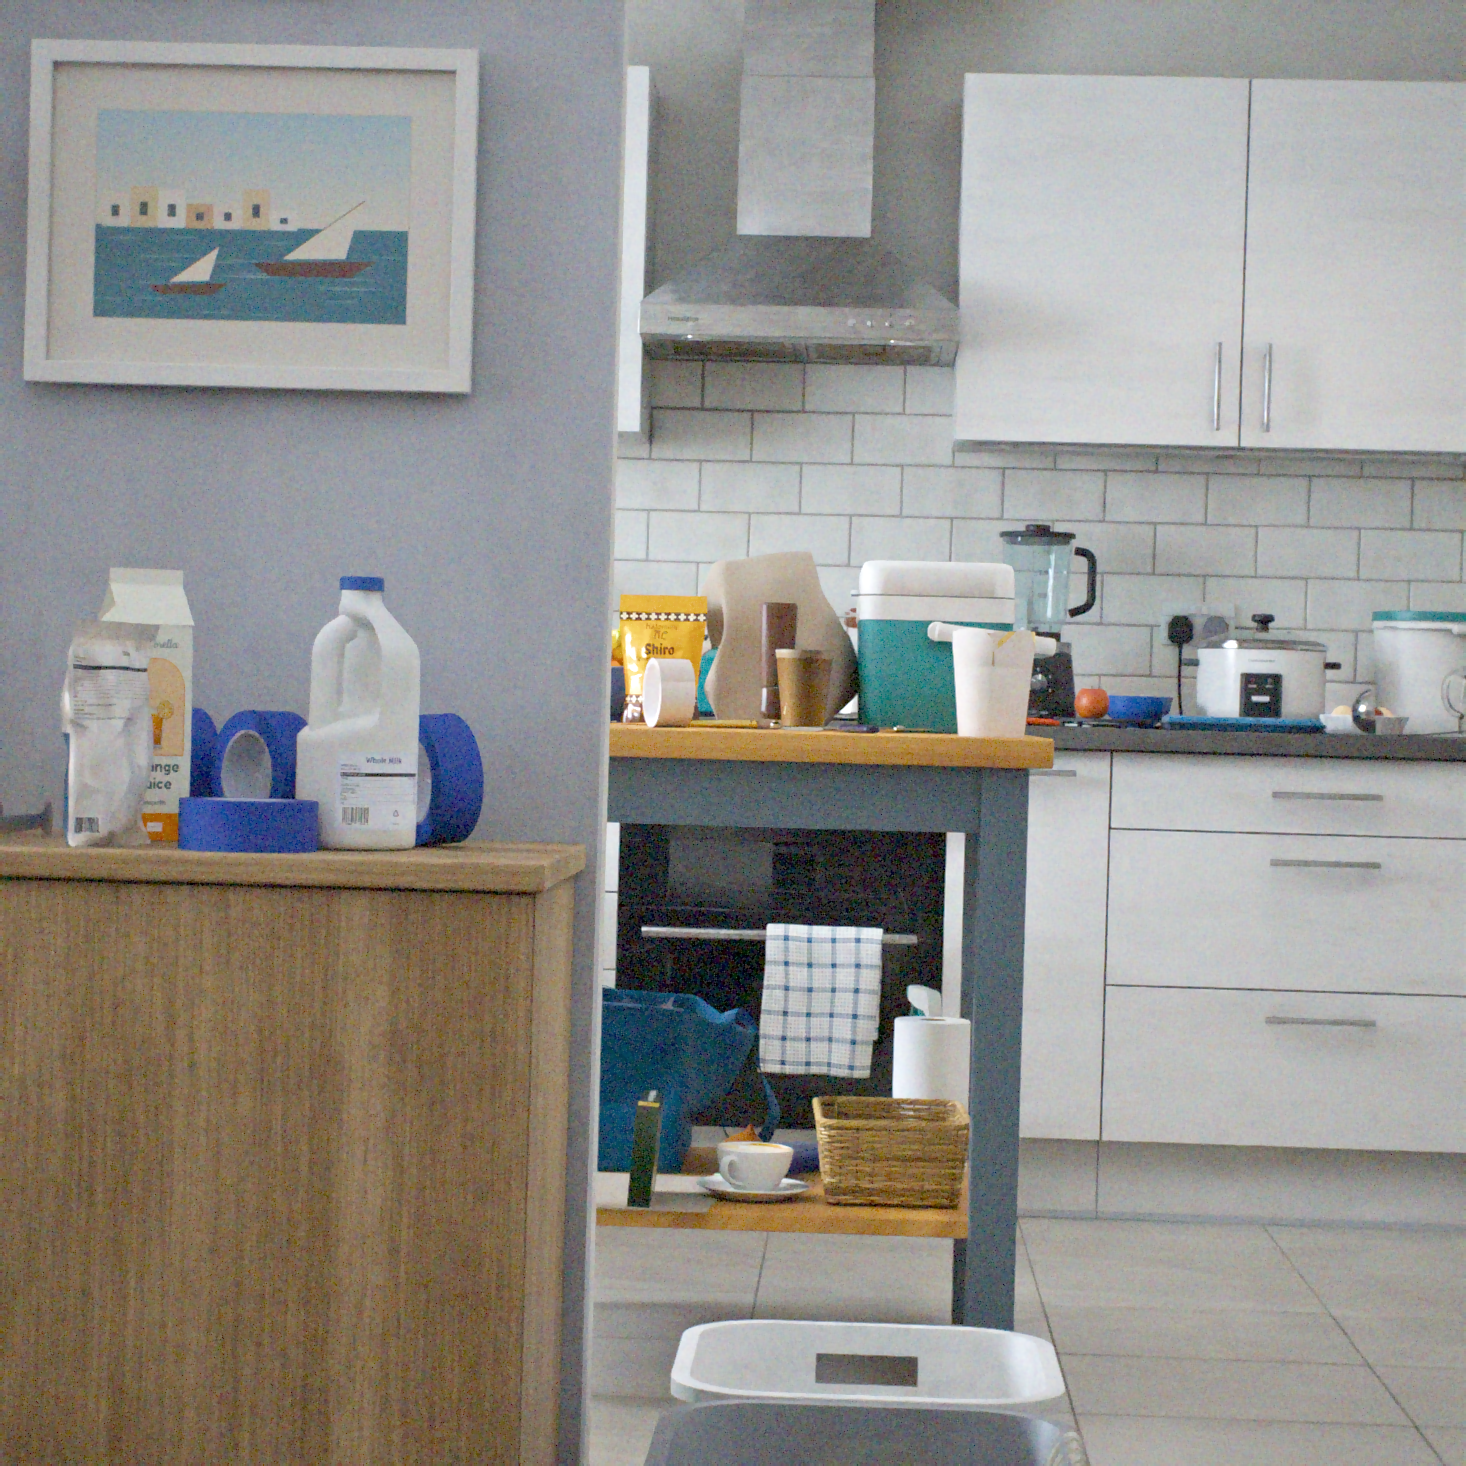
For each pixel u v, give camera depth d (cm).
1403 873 673.9
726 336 687.9
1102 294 700.3
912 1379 514.0
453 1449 304.9
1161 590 732.4
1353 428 698.7
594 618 346.9
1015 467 733.5
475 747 326.4
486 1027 304.5
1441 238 697.7
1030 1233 660.7
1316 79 731.1
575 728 347.1
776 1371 395.7
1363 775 674.1
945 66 734.0
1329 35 730.9
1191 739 671.3
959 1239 561.4
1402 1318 579.0
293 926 305.0
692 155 736.1
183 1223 305.6
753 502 735.5
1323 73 731.0
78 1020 305.8
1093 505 732.8
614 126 346.5
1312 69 731.1
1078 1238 656.2
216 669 348.4
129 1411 305.9
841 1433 350.3
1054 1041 676.7
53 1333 306.1
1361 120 698.1
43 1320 306.1
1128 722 674.9
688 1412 346.4
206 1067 305.4
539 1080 314.7
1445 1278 622.4
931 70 734.1
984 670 493.4
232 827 305.9
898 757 490.7
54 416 348.8
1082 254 700.4
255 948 305.2
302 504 347.9
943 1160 504.1
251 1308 305.4
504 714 347.3
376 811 315.3
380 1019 304.8
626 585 736.6
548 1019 322.0
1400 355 698.2
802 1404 350.9
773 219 711.0
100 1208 305.9
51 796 349.1
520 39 346.7
